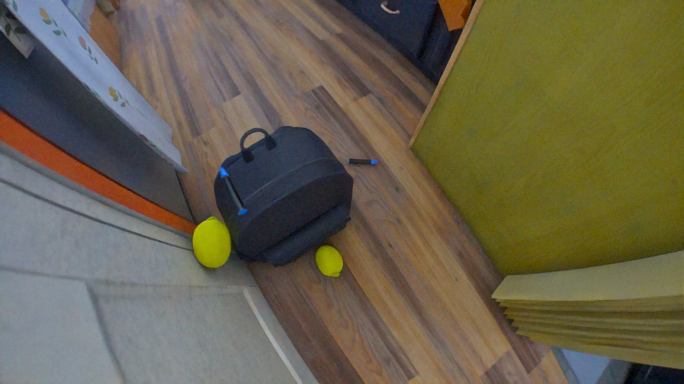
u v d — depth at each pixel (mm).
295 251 653
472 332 692
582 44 252
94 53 383
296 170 444
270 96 995
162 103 999
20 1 156
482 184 654
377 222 819
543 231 512
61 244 154
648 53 167
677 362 168
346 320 715
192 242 462
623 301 273
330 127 941
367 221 821
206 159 897
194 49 1123
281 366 509
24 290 98
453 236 802
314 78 1028
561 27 267
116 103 424
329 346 688
